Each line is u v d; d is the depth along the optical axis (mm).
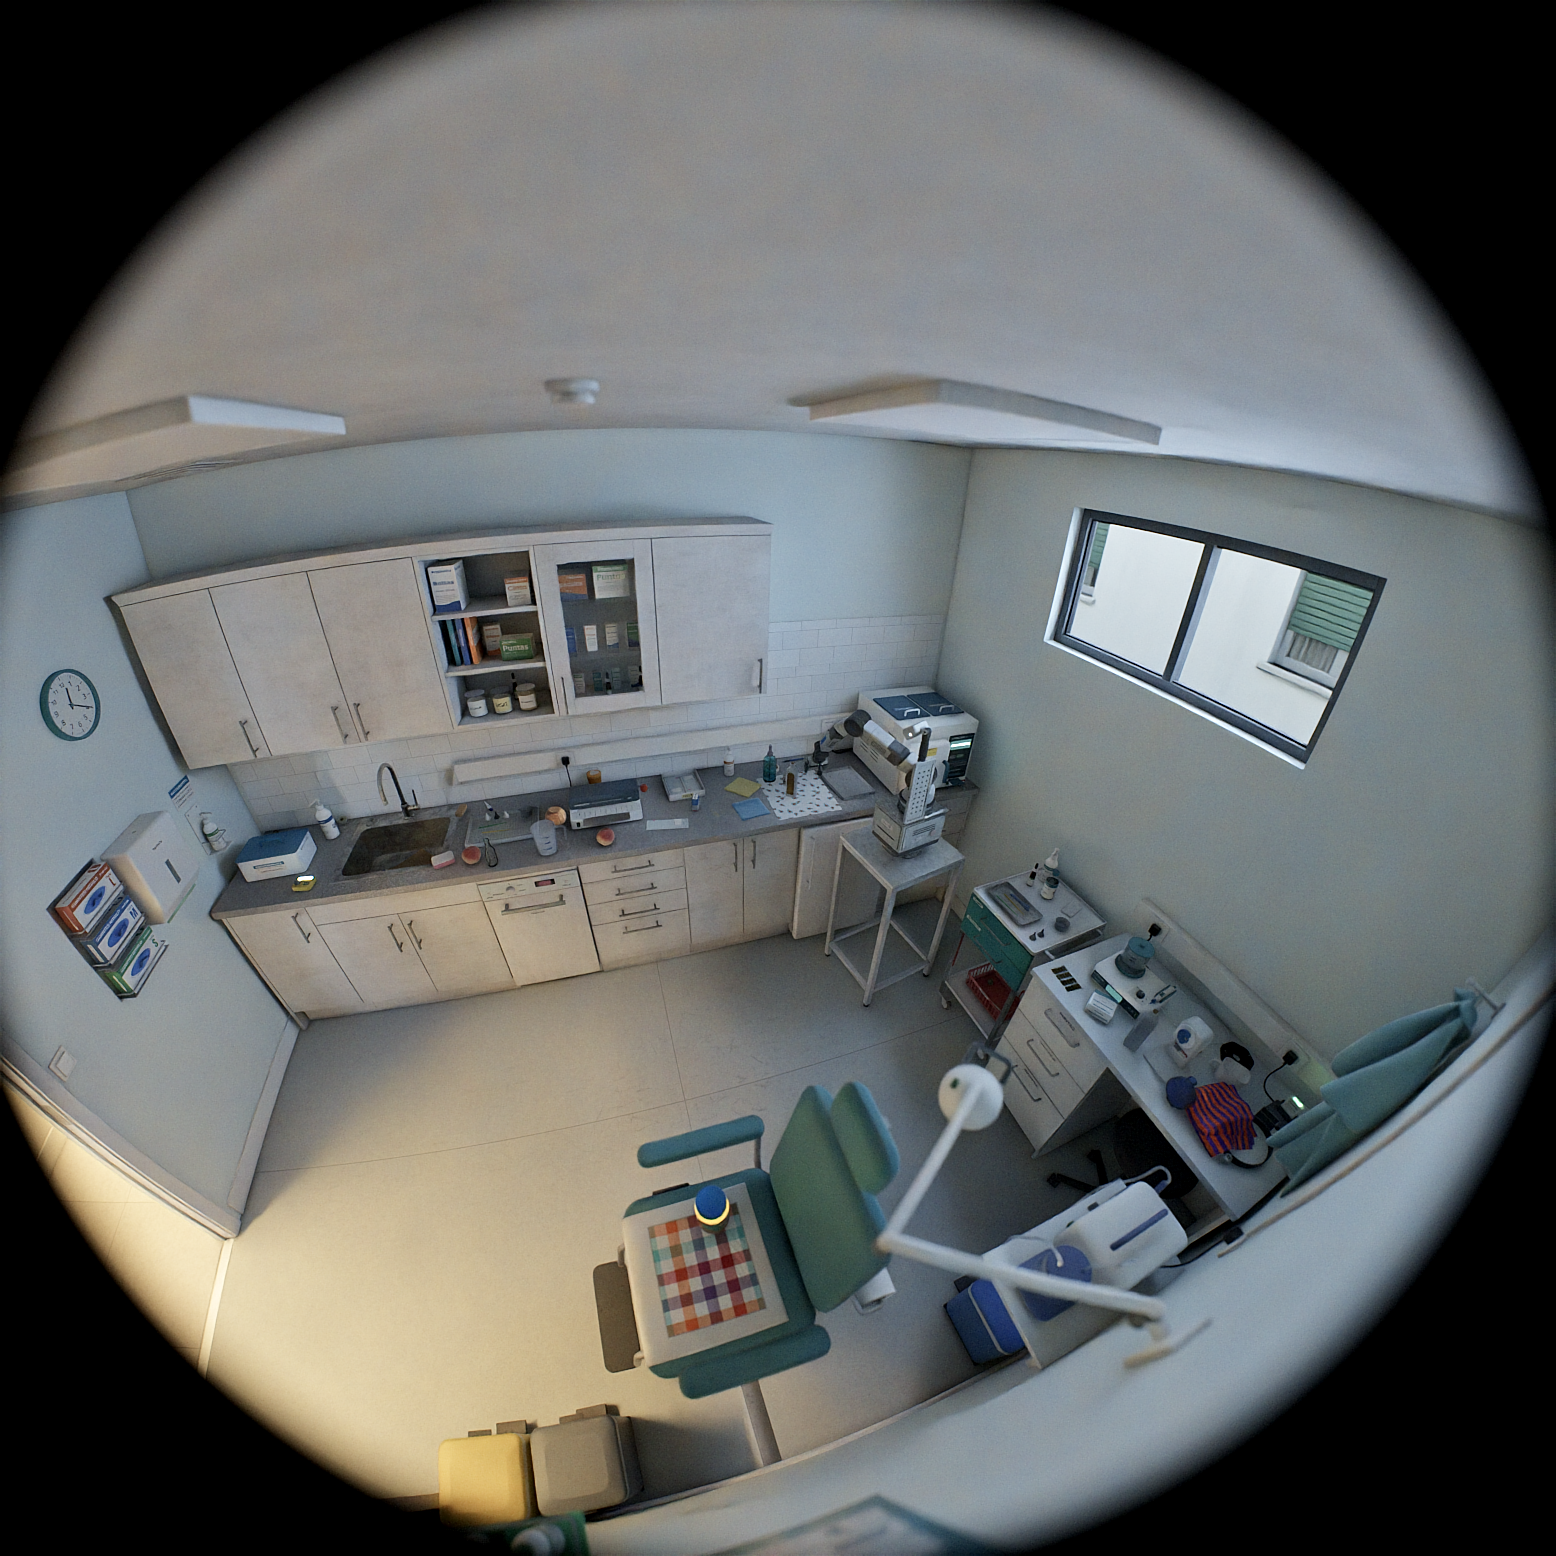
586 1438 1002
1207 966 1669
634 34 120
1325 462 863
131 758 1541
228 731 1803
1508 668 801
